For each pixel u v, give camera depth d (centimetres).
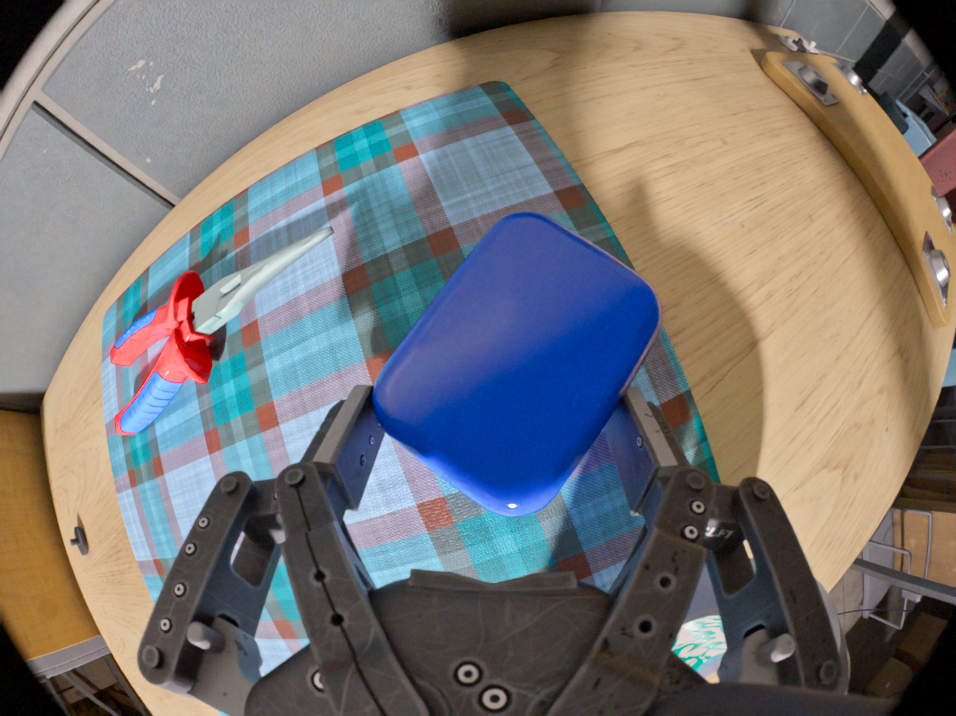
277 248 15.0
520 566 11.6
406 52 17.8
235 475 6.9
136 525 13.1
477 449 9.2
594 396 9.1
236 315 14.6
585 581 11.3
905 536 50.4
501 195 14.4
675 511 5.9
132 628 11.7
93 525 13.5
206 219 16.2
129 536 13.0
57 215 9.2
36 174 5.6
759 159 14.1
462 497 12.3
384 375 9.9
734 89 15.3
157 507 13.2
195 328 12.6
